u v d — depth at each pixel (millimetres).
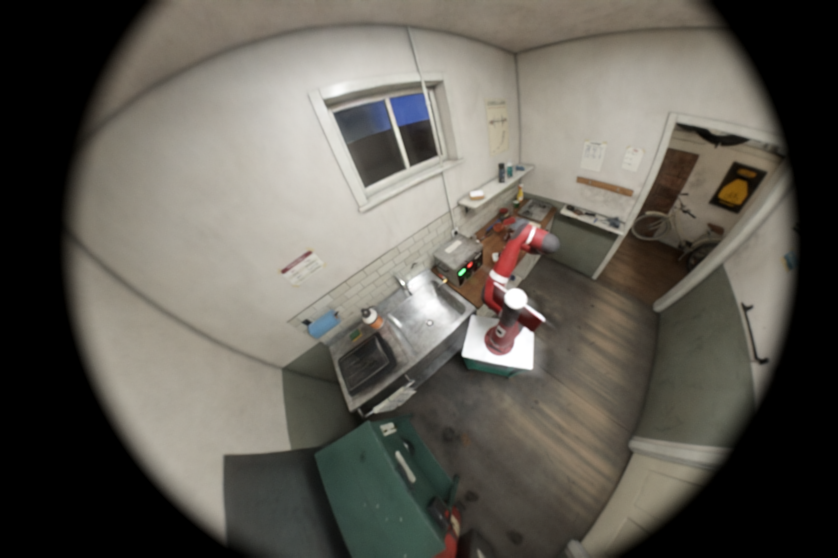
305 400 837
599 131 959
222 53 208
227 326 560
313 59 429
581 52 671
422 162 1164
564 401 926
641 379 716
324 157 669
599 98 803
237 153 416
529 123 1449
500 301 683
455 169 1233
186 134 249
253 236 575
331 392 1161
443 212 1343
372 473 432
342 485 369
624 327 1136
